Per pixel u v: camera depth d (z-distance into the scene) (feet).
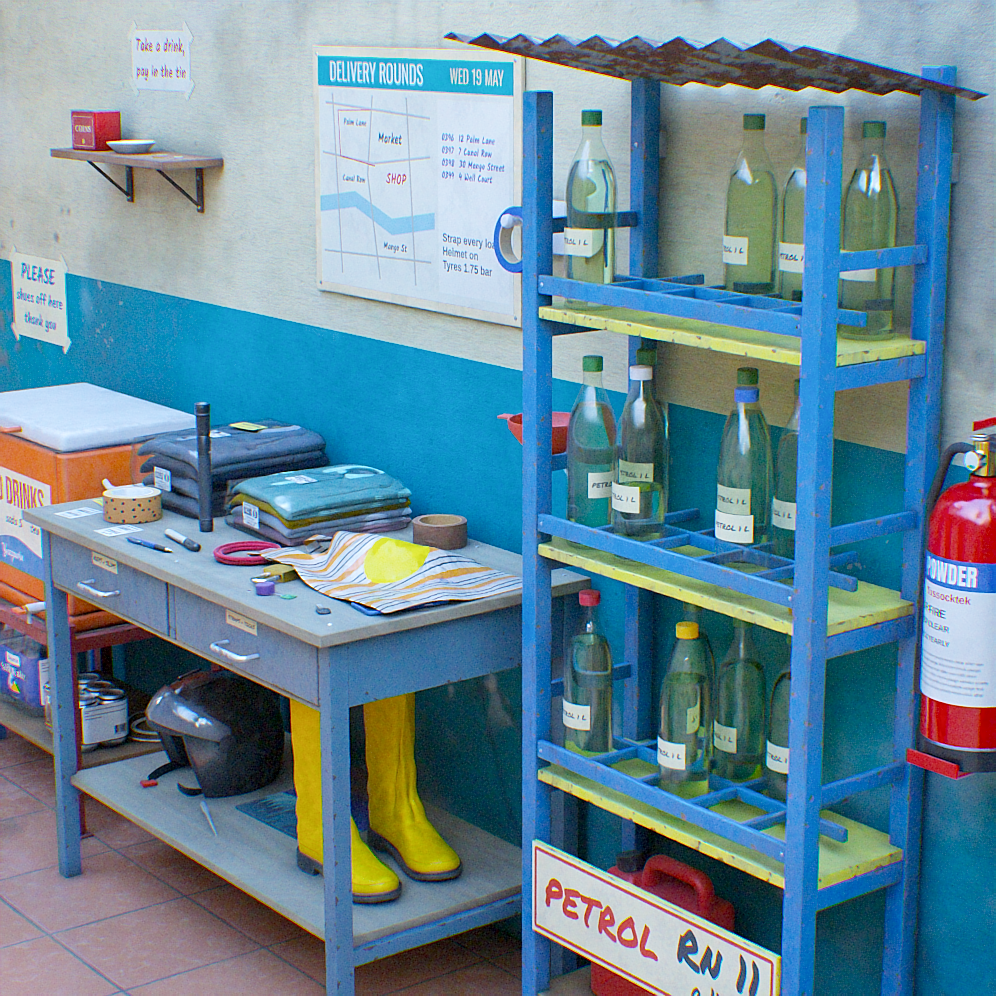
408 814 12.625
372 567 12.003
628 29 11.299
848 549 10.554
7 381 18.175
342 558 12.149
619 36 11.364
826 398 9.382
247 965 12.933
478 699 13.270
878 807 10.636
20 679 15.910
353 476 13.241
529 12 11.933
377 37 13.134
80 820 14.894
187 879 14.204
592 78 11.586
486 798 13.352
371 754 12.756
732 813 10.780
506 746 13.103
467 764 13.466
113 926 13.477
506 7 12.089
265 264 14.556
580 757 11.113
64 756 14.049
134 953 13.094
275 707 13.952
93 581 13.239
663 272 11.352
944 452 9.516
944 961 10.420
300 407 14.454
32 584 15.108
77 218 16.705
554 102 11.871
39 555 14.942
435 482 13.310
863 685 10.602
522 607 11.289
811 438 9.411
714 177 10.939
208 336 15.316
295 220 14.175
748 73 10.009
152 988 12.627
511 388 12.554
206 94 14.867
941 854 10.339
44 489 14.723
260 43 14.215
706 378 11.202
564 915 11.339
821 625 9.629
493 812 13.313
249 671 11.848
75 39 16.318
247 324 14.858
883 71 9.002
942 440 9.968
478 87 12.333
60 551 13.585
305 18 13.742
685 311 9.967
